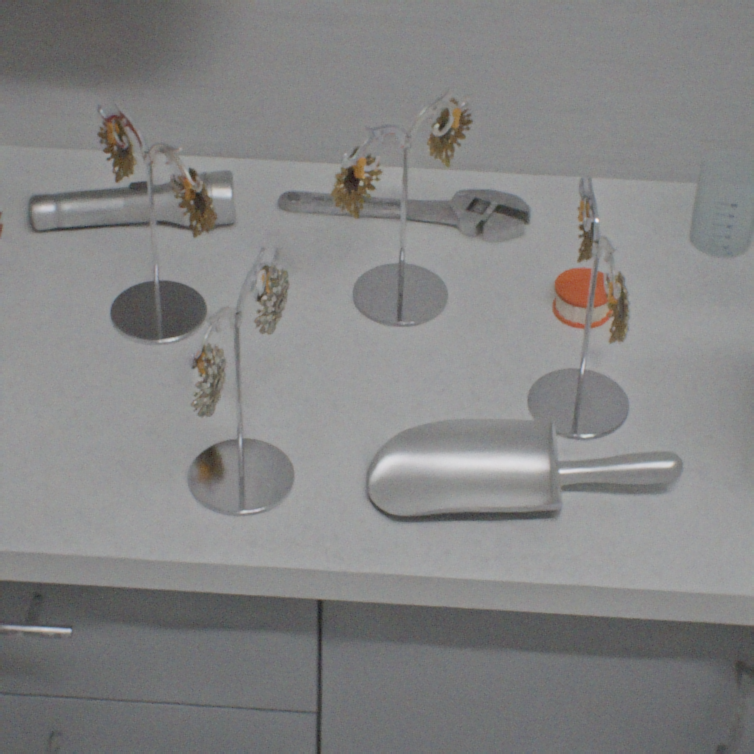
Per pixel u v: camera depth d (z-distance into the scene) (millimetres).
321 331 1511
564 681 1433
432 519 1363
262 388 1460
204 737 1501
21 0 1590
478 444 1390
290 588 1339
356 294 1539
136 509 1363
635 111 1626
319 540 1345
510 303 1542
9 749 1525
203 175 1585
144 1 1584
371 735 1488
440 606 1387
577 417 1439
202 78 1630
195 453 1406
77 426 1424
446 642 1412
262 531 1350
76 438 1415
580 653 1412
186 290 1537
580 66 1601
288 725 1485
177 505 1367
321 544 1343
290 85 1629
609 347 1505
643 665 1417
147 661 1444
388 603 1388
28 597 1404
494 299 1545
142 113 1656
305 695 1459
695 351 1504
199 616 1407
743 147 1644
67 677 1461
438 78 1616
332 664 1436
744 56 1585
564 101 1624
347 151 1670
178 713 1484
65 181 1648
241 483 1379
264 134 1663
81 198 1580
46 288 1541
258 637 1419
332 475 1393
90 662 1448
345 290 1549
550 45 1589
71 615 1414
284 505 1370
